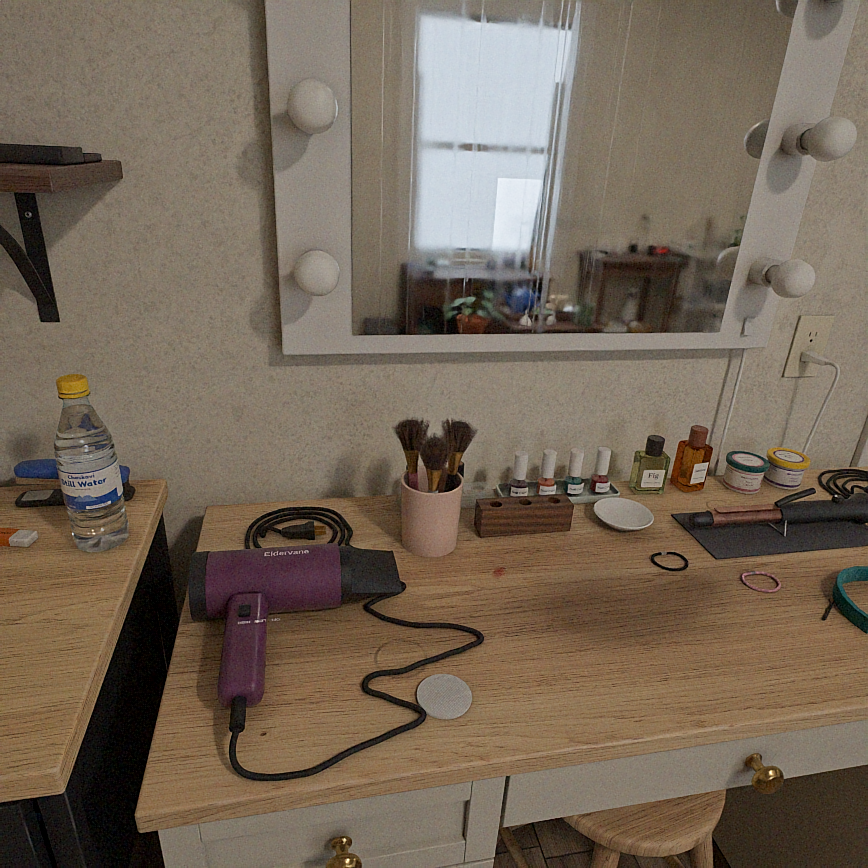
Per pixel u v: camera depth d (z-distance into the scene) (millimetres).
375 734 602
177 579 1076
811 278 920
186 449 985
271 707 625
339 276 808
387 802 591
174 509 1022
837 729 689
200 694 635
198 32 771
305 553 734
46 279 845
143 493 909
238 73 796
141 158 813
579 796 645
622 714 637
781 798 1030
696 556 899
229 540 881
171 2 754
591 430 1120
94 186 815
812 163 951
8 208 806
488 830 638
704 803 889
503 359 1030
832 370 1172
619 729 620
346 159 820
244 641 636
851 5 868
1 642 633
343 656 691
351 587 732
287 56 761
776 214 973
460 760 580
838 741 698
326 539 895
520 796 626
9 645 630
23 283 845
